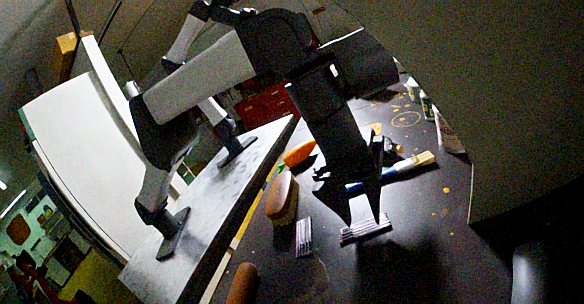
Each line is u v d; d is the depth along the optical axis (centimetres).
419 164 31.1
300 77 21.2
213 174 74.3
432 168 30.1
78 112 79.4
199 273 34.6
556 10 5.3
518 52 9.0
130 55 272.1
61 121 68.4
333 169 23.8
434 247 19.9
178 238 45.6
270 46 18.0
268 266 29.7
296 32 17.5
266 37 17.5
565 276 6.2
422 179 29.5
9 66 50.6
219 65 20.9
